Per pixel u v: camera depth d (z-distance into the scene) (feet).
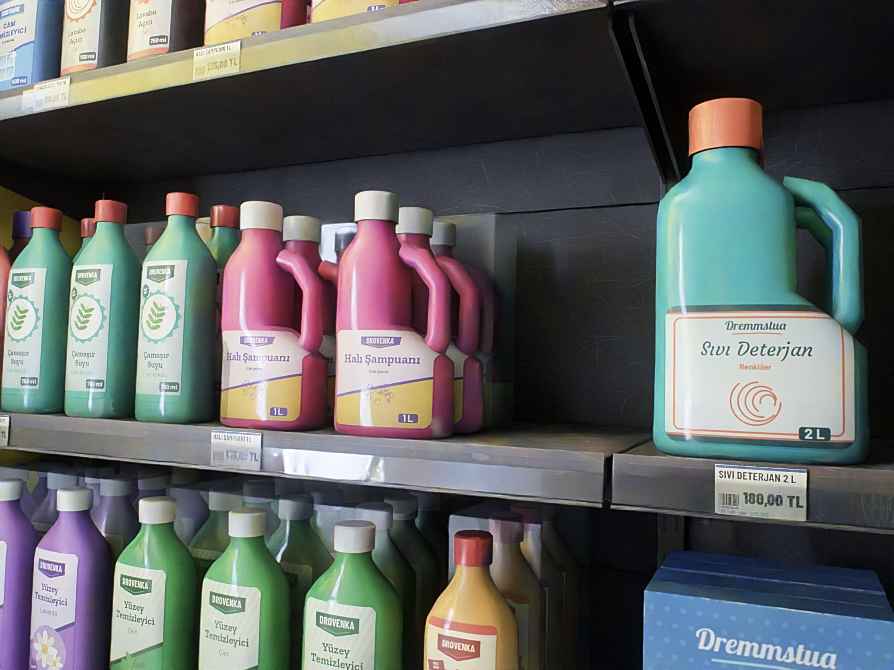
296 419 2.411
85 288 2.825
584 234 3.090
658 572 2.079
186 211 2.730
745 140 1.930
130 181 4.063
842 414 1.763
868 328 2.639
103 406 2.774
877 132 2.661
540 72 2.470
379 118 2.961
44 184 3.896
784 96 2.628
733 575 2.065
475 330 2.501
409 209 2.583
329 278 2.753
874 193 2.655
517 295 3.197
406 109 2.852
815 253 2.725
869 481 1.630
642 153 3.010
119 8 2.956
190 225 2.747
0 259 3.211
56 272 2.983
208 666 2.483
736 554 2.777
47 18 3.093
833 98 2.633
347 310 2.331
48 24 3.095
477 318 2.509
